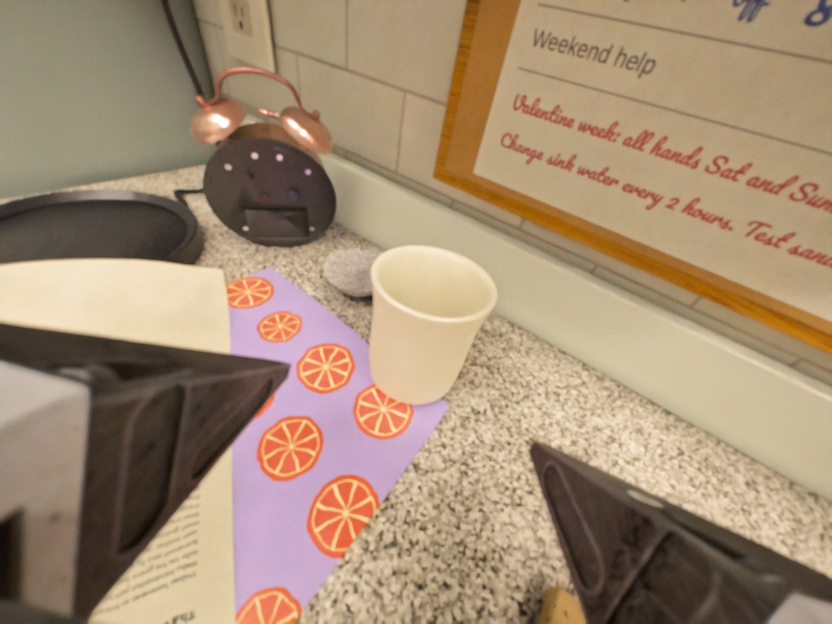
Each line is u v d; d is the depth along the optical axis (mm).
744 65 162
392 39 273
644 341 261
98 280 241
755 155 175
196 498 173
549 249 287
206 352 72
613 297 257
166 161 444
